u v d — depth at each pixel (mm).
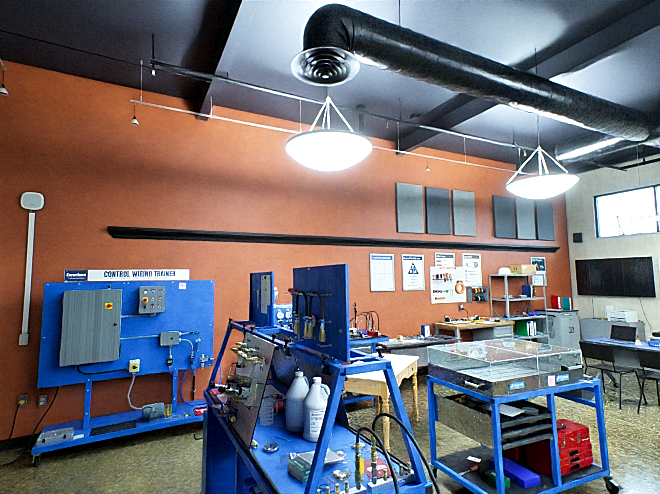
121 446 4102
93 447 4105
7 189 4331
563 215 9295
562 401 5357
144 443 4155
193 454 3858
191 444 4090
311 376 2412
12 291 4275
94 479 3451
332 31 2815
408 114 5878
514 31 3980
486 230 7985
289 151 3988
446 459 3308
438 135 6102
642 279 7902
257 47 4155
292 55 4304
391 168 6930
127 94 4975
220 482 2741
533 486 2896
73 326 3962
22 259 4337
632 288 8047
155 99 5128
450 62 3397
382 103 5496
